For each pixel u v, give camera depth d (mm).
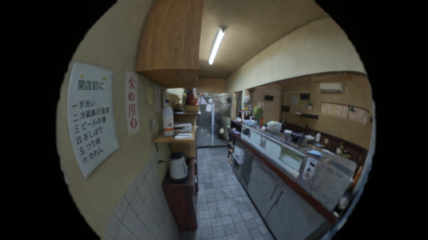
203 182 1916
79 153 109
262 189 1149
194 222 889
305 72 853
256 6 591
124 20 164
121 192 259
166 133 705
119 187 256
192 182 781
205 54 1932
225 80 4054
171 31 372
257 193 1250
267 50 1433
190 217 855
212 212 1258
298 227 486
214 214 1224
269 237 774
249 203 1404
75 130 100
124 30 201
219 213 1244
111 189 210
